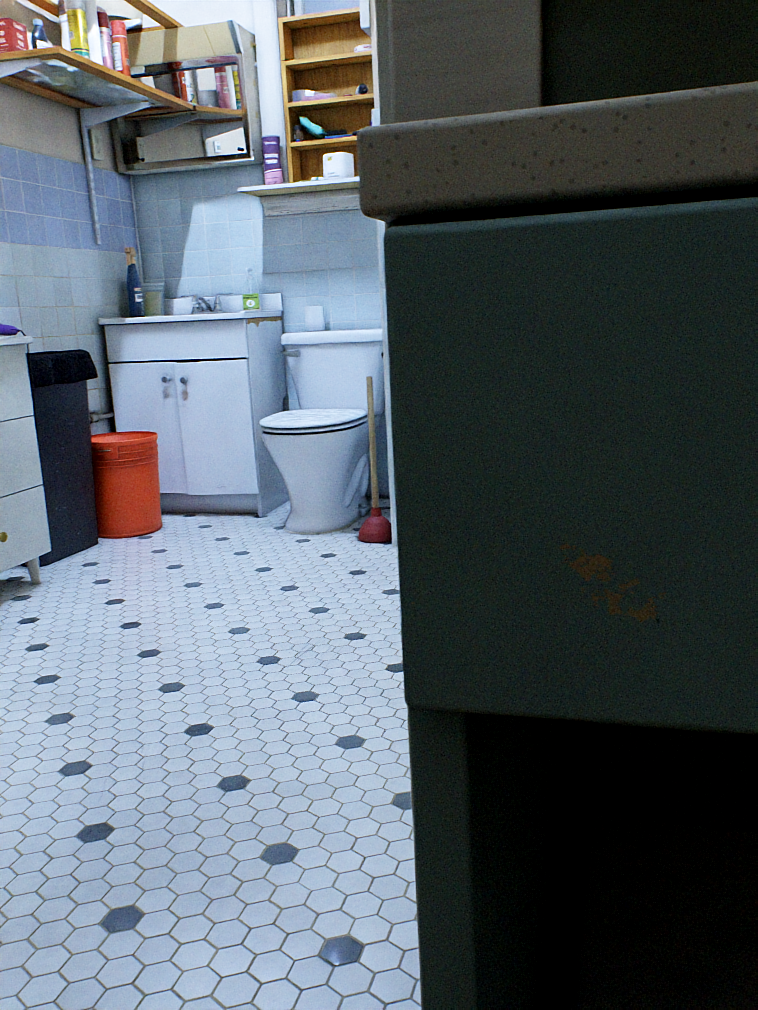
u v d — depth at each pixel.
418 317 0.232
